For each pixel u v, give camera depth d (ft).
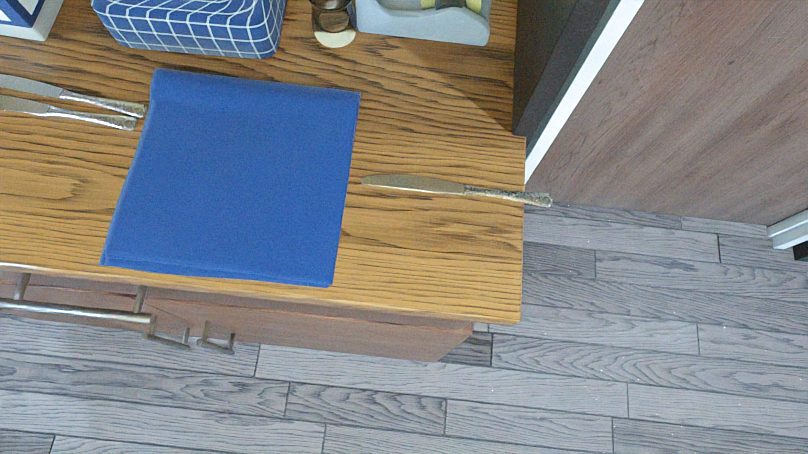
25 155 1.691
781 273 4.744
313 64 1.858
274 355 4.301
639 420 4.265
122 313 1.950
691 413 4.298
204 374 4.225
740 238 4.839
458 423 4.189
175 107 1.754
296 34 1.897
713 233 4.848
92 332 4.297
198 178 1.677
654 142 3.669
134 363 4.231
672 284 4.661
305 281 1.578
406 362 4.330
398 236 1.657
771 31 2.576
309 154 1.723
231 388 4.199
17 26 1.772
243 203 1.656
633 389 4.341
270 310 2.354
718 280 4.694
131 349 4.266
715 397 4.350
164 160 1.689
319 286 1.586
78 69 1.807
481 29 1.826
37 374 4.169
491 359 4.376
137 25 1.711
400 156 1.752
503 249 1.659
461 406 4.233
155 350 4.271
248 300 2.090
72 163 1.689
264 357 4.292
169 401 4.146
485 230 1.678
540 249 4.714
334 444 4.097
